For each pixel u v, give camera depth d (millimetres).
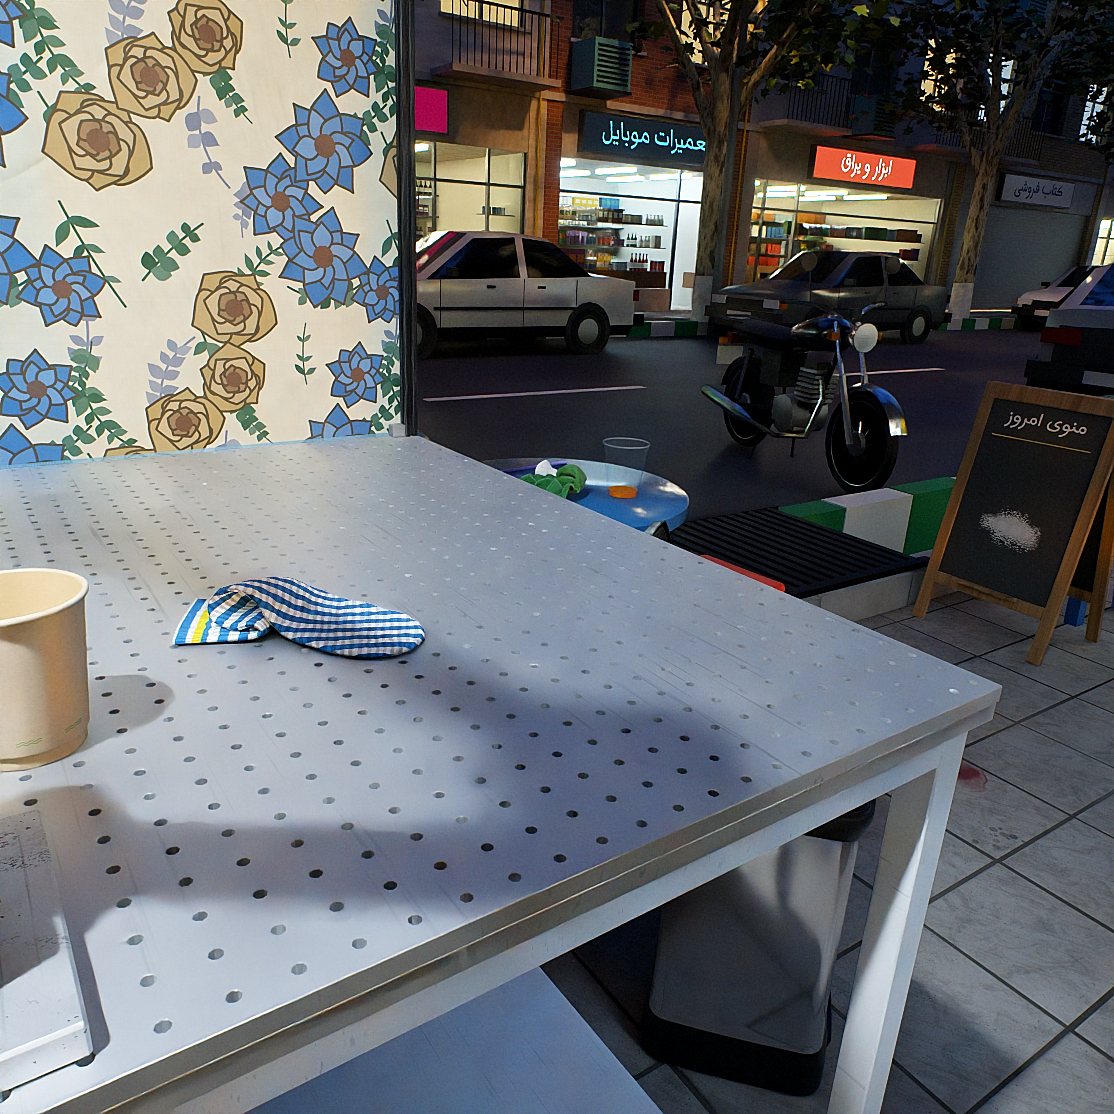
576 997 1470
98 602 682
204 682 568
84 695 487
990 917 1694
